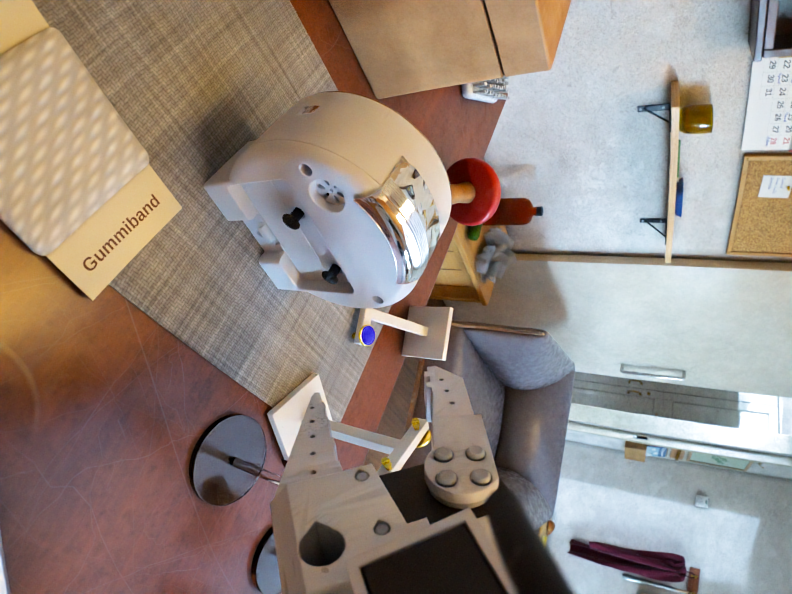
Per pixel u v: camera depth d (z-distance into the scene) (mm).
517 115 1396
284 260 235
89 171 154
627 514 3143
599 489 3329
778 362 1801
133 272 181
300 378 275
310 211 189
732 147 1198
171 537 202
